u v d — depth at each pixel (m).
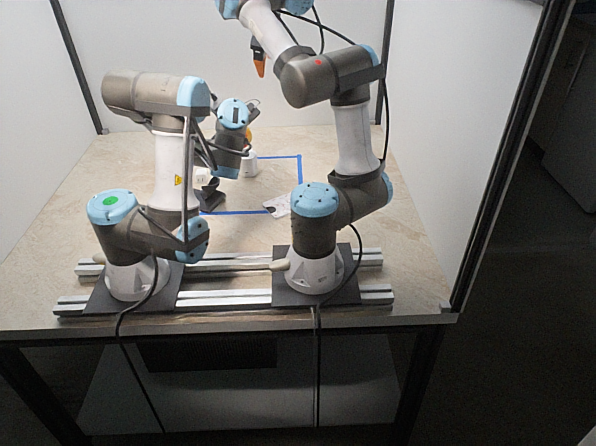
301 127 1.524
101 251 1.022
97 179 1.281
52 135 1.229
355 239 1.033
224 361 1.374
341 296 0.831
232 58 1.376
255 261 0.924
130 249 0.756
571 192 2.444
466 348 1.714
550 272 2.034
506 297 1.919
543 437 1.433
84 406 1.318
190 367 1.391
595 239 2.156
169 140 0.674
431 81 0.966
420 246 1.008
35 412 1.077
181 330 0.860
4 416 1.538
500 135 0.659
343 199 0.773
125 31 1.314
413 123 1.118
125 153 1.405
